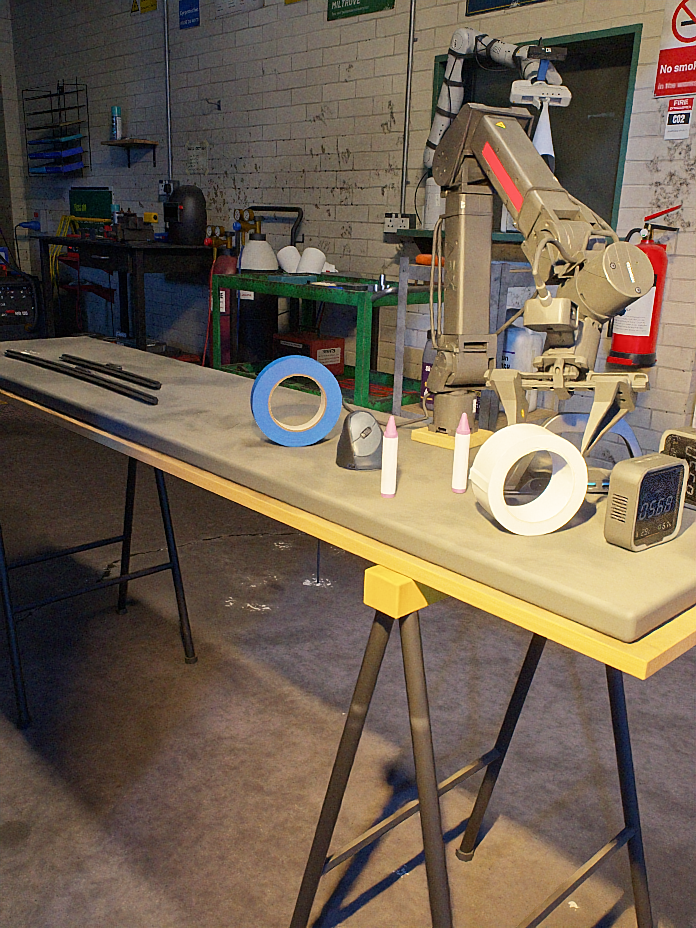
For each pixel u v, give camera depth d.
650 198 2.830
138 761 1.669
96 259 4.449
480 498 0.863
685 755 1.754
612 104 6.835
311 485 0.992
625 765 1.165
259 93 4.193
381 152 3.668
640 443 3.000
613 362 2.827
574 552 0.815
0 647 2.085
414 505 0.934
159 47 4.750
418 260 2.375
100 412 1.328
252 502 1.041
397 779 1.641
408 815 1.190
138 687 1.927
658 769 1.705
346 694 1.927
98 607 2.310
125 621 2.236
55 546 2.720
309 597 2.414
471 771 1.286
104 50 5.176
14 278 5.507
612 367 3.030
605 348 3.038
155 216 4.491
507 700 1.927
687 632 0.726
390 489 0.951
